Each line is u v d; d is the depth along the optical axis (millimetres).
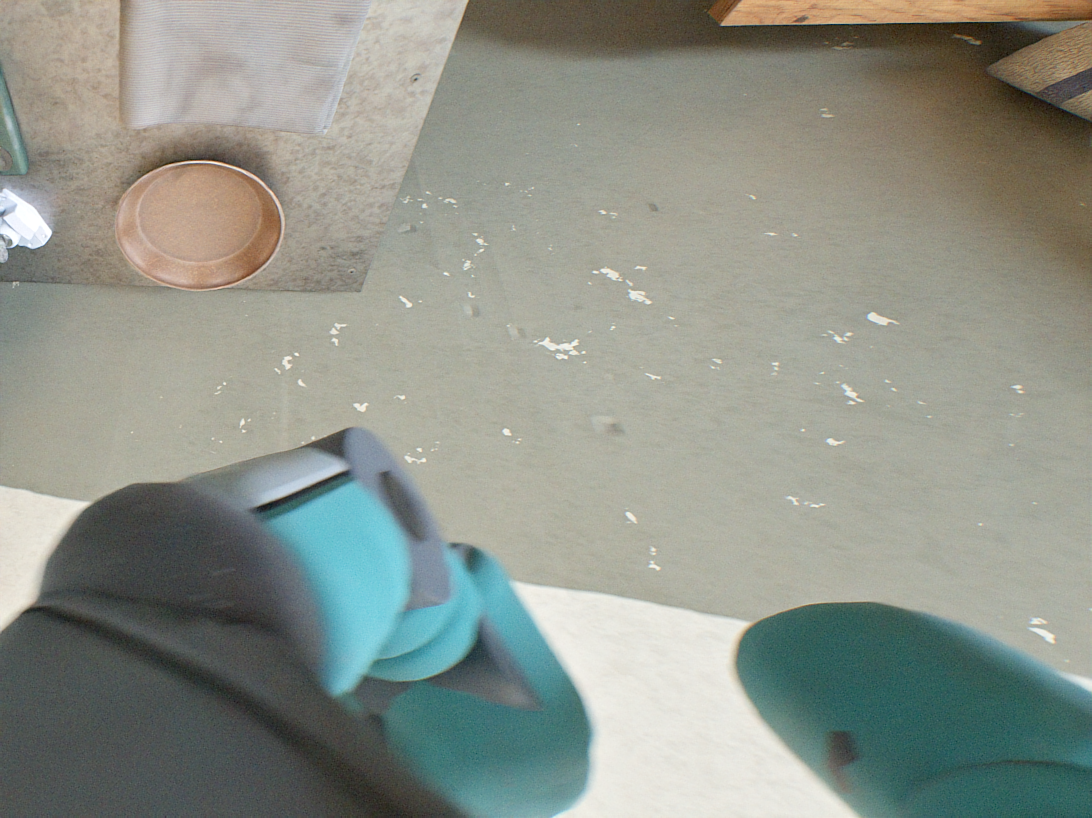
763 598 306
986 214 413
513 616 68
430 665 64
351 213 422
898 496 320
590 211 500
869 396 355
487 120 612
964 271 390
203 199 442
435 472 389
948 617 285
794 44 573
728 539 326
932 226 417
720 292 423
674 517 339
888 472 328
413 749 71
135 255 499
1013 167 431
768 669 71
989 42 514
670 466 357
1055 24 510
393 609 51
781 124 512
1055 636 272
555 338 430
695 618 308
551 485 366
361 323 482
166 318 538
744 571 315
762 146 501
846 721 61
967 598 287
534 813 65
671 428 371
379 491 62
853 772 60
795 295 408
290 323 500
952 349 361
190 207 452
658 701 291
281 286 507
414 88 336
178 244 491
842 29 570
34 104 414
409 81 334
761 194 469
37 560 417
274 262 484
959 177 436
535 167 550
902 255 408
